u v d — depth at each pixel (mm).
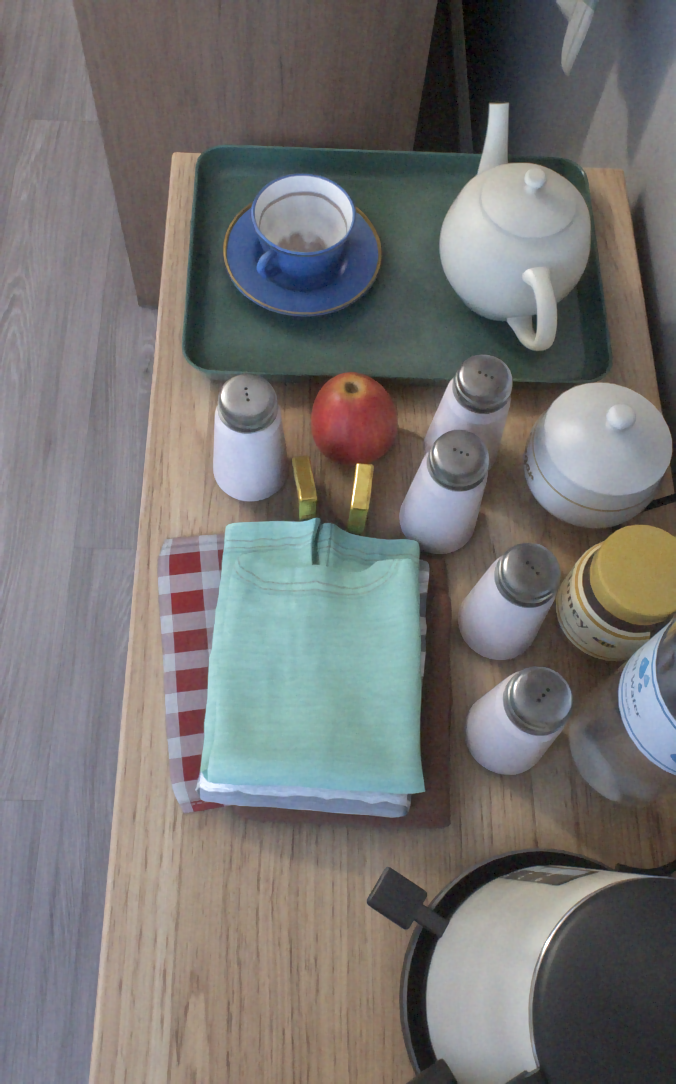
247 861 620
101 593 1480
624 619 616
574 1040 388
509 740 586
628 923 407
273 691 624
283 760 591
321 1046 580
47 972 1266
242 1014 585
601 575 608
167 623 680
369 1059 578
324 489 730
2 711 1400
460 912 566
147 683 664
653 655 510
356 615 651
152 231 1522
